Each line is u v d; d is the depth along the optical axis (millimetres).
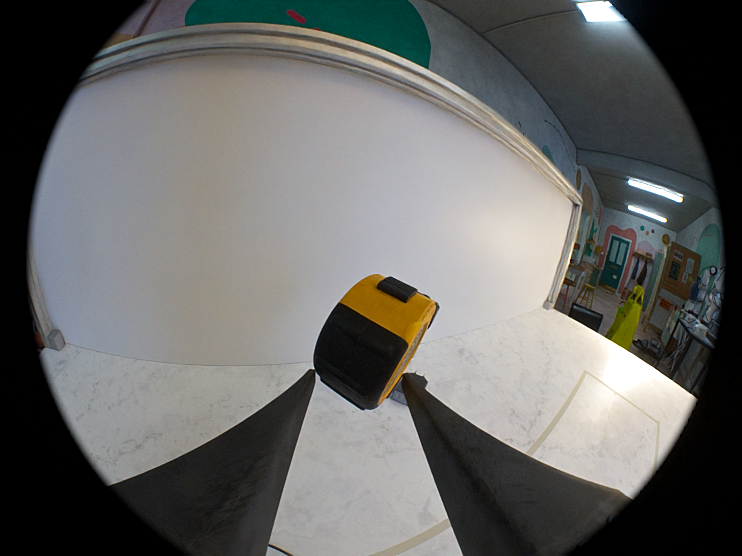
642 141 1178
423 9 977
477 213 481
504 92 1592
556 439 237
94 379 128
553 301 880
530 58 1274
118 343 213
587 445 193
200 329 300
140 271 223
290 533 103
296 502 149
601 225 5446
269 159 275
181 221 242
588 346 560
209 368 317
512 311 734
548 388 382
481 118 355
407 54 1122
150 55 95
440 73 1273
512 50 1285
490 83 1488
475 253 521
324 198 330
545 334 645
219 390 281
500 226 536
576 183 3046
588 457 166
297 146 286
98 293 177
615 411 243
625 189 2953
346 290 400
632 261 4272
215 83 193
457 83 1360
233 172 258
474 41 1256
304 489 171
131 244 205
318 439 255
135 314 230
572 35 623
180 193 229
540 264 736
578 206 750
